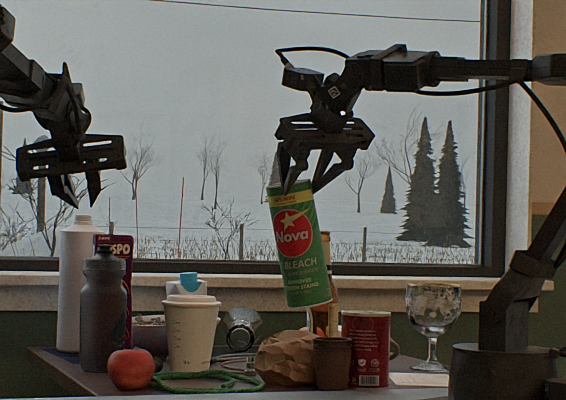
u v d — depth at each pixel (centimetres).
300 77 160.8
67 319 206.9
